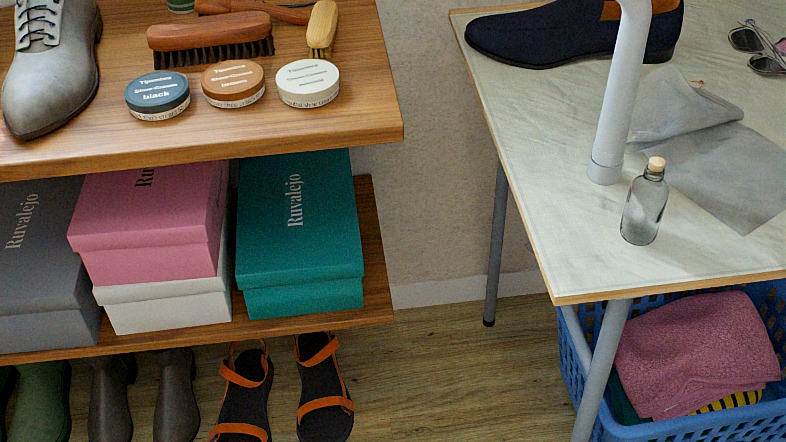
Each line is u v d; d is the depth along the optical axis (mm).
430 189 1463
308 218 1169
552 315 1663
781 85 995
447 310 1682
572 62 1048
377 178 1427
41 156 830
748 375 1338
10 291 1054
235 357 1603
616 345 881
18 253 1109
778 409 1206
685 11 1148
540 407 1493
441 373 1560
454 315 1671
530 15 1037
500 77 1024
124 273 1062
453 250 1590
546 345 1603
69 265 1088
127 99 866
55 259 1098
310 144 855
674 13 997
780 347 1468
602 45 1024
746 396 1346
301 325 1154
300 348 1580
